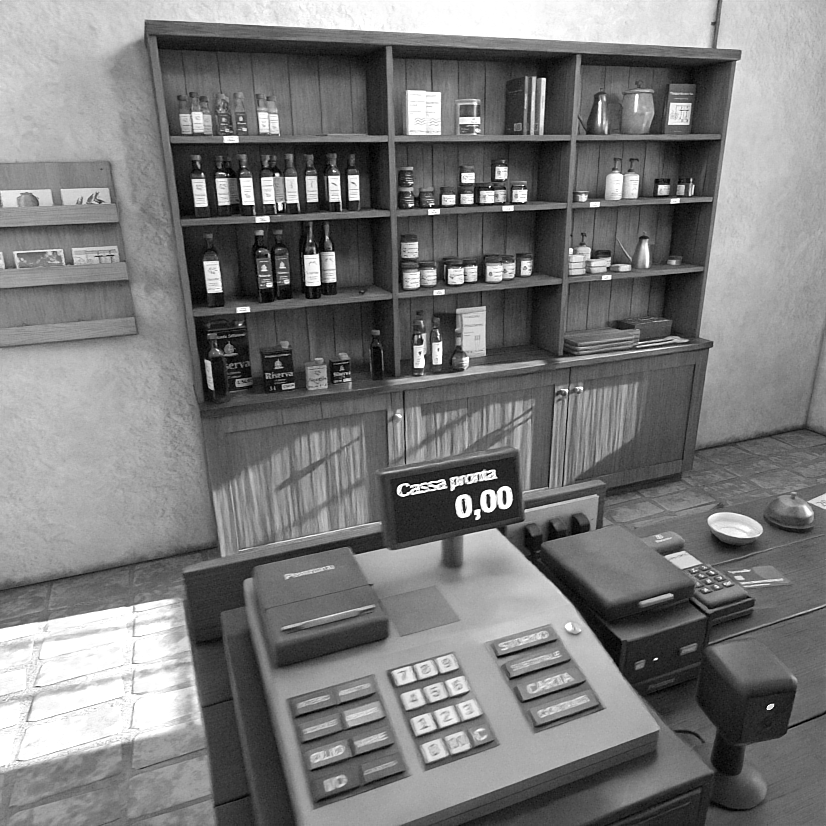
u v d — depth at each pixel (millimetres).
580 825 563
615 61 2740
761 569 1098
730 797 694
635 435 3172
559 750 601
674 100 2915
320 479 2644
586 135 2661
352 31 2209
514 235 2952
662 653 822
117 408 2597
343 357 2597
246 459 2505
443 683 648
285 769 602
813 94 3316
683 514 3104
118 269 2373
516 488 810
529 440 2955
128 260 2444
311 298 2517
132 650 2312
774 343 3773
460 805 558
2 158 2210
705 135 2862
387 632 688
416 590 770
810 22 3174
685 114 2960
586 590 844
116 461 2661
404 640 690
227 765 757
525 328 3126
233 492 2529
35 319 2384
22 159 2230
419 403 2686
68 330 2378
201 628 949
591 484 1139
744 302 3592
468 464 785
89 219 2291
